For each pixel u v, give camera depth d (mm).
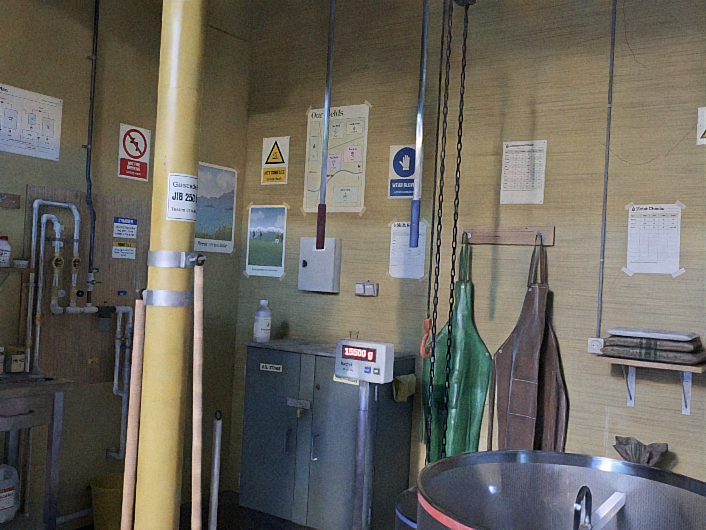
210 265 4169
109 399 3756
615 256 3135
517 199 3395
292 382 3652
